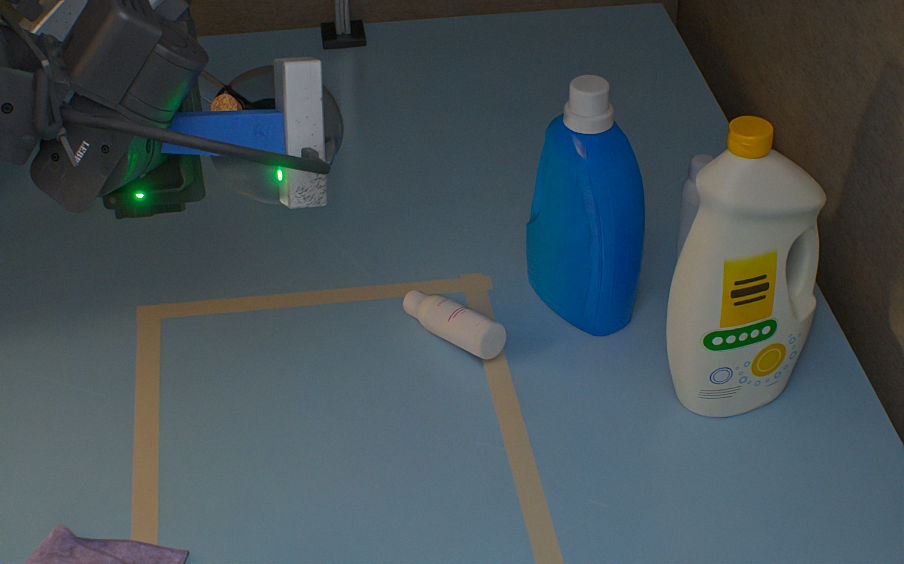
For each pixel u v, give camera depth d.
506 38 2.095
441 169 1.825
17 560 1.318
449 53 2.061
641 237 1.511
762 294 1.375
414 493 1.385
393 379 1.514
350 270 1.662
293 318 1.595
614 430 1.450
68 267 1.672
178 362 1.538
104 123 0.841
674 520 1.353
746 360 1.415
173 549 1.324
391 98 1.964
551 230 1.540
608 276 1.508
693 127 1.900
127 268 1.669
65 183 0.888
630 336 1.565
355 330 1.578
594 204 1.465
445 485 1.393
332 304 1.614
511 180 1.804
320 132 0.929
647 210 1.751
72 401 1.490
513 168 1.826
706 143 1.869
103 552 1.302
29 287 1.643
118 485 1.395
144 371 1.527
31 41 0.845
